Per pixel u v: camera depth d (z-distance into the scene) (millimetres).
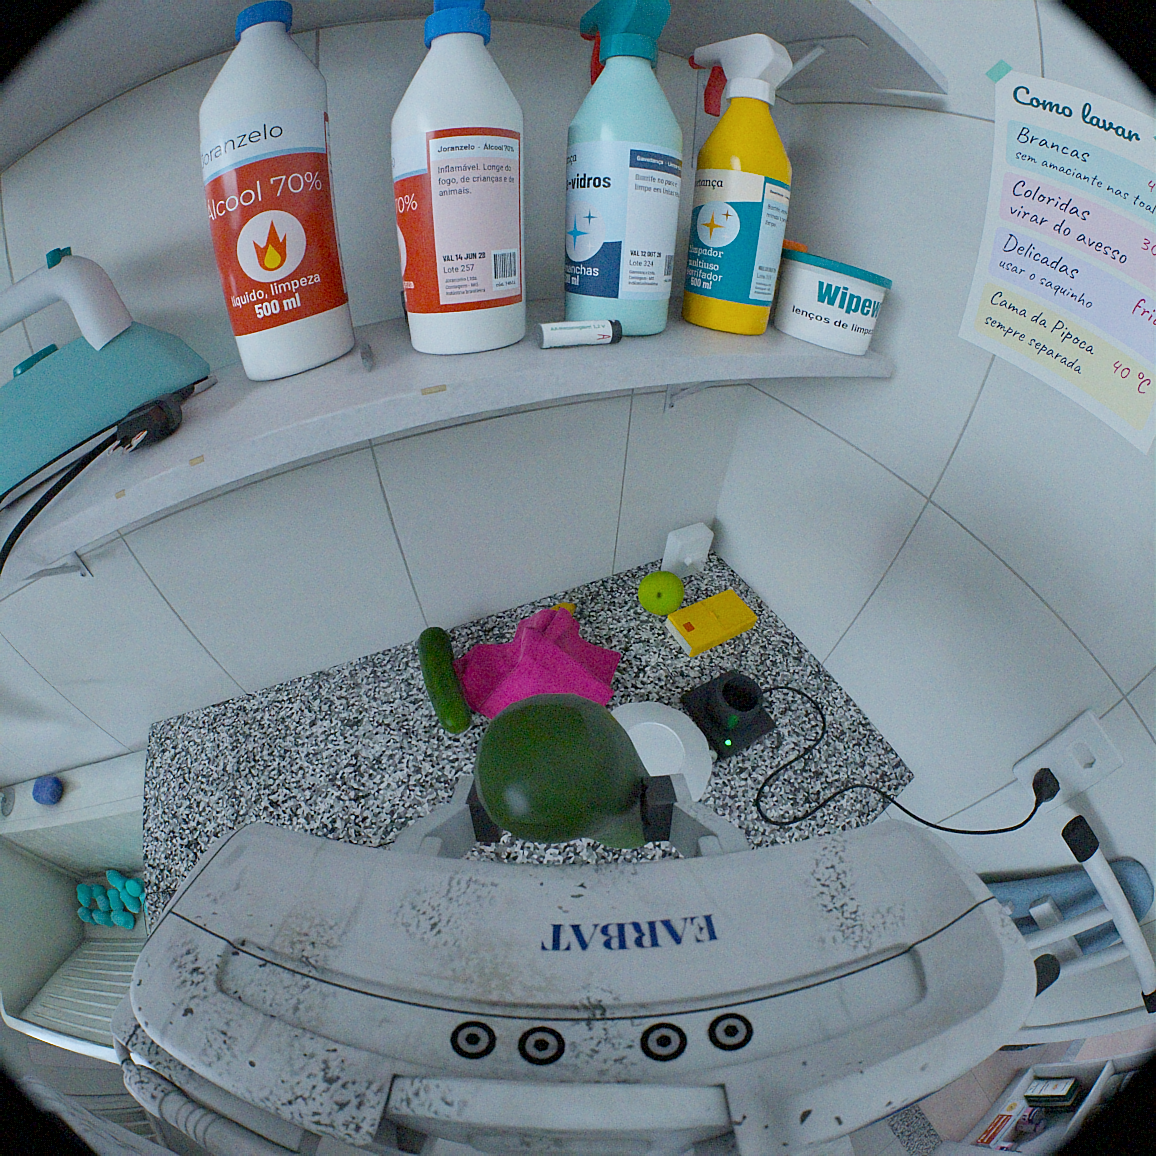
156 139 107
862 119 214
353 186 224
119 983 233
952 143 156
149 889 277
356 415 170
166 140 113
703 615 603
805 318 289
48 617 271
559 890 81
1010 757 296
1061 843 214
